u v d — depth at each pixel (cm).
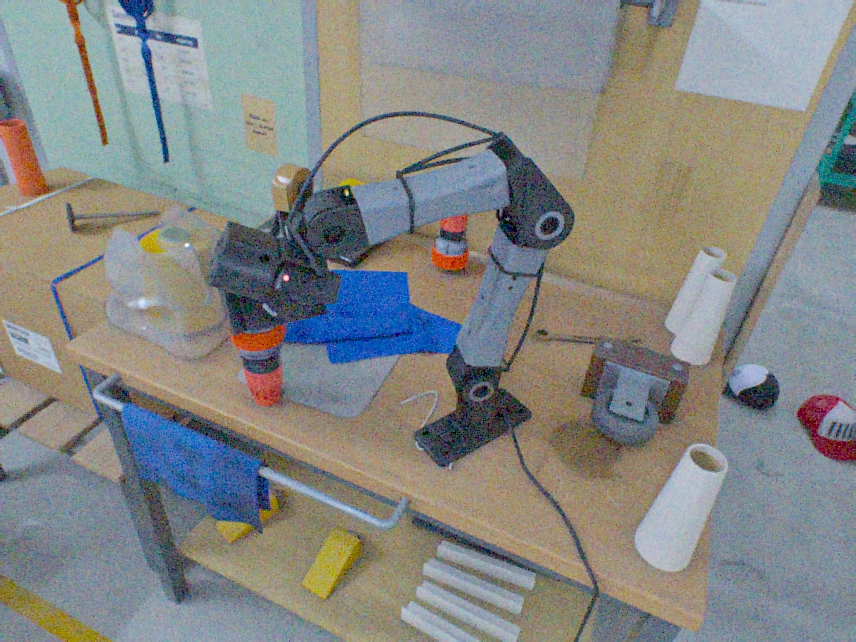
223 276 64.1
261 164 155.7
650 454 92.6
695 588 75.1
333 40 129.5
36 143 189.2
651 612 75.1
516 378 104.7
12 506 172.5
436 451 88.5
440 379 103.0
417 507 84.5
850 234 361.0
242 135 153.4
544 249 72.3
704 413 101.0
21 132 143.2
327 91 136.5
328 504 83.2
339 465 87.2
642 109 110.9
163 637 146.5
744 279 119.0
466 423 90.2
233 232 64.1
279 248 66.8
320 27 129.2
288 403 95.8
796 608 164.6
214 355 103.8
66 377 142.1
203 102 152.6
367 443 90.2
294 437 90.1
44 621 147.6
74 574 157.6
